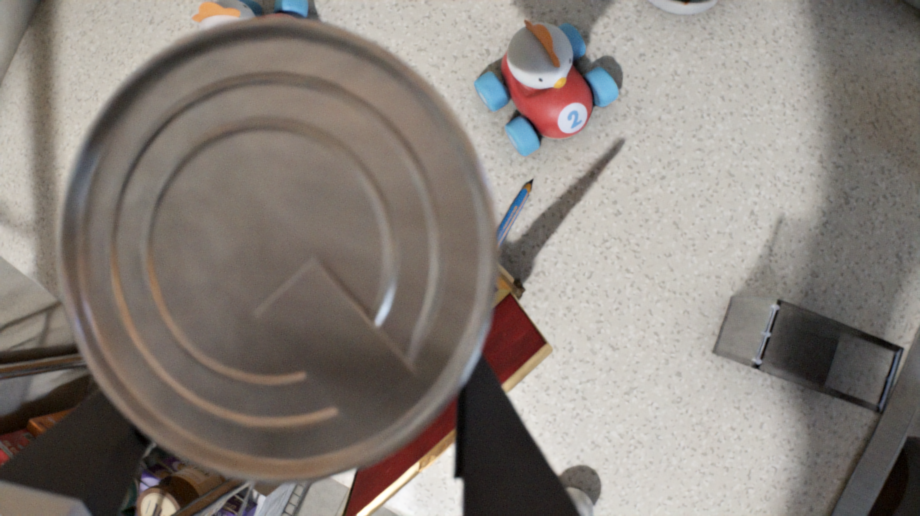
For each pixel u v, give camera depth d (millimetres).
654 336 430
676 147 433
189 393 90
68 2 523
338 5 476
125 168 87
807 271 414
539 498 95
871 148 409
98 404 107
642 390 430
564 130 416
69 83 516
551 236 444
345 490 1394
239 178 87
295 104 86
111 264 89
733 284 423
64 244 86
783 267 418
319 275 86
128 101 86
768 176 421
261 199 87
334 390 87
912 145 403
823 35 417
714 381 422
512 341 308
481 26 458
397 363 86
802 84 419
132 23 508
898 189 404
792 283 416
